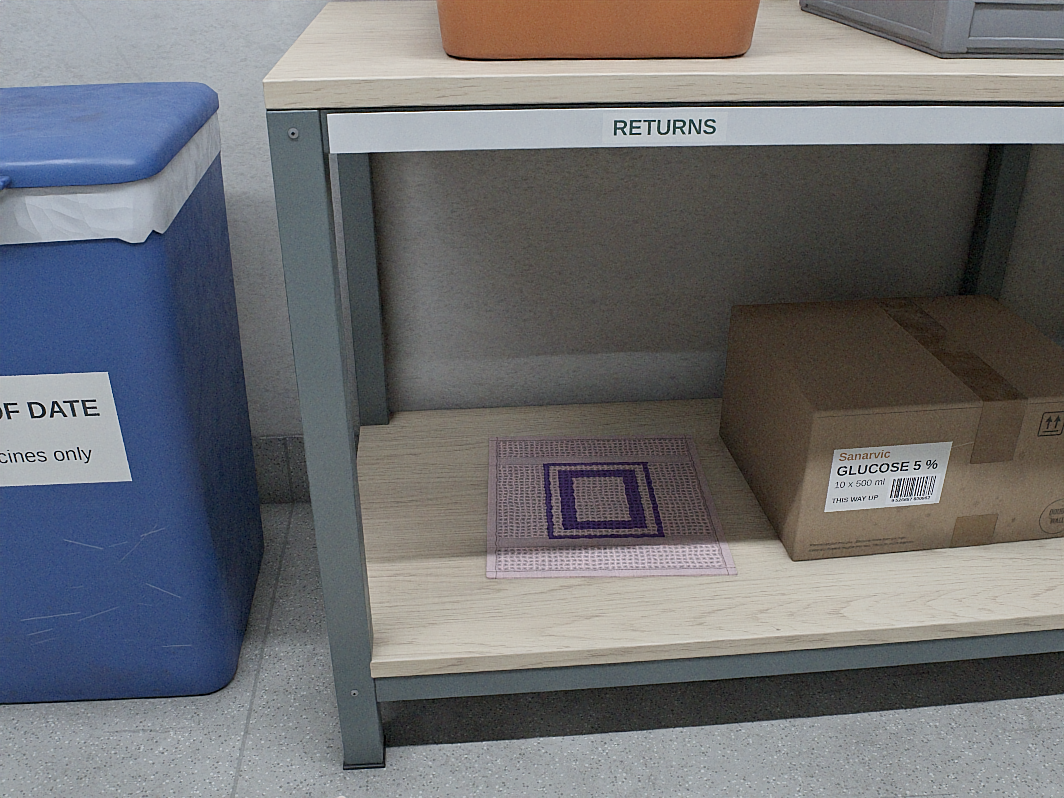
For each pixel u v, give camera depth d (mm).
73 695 993
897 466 960
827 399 942
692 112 676
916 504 985
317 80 645
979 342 1059
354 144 665
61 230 765
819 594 954
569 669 900
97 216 762
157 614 953
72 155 743
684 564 992
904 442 949
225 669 1011
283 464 1297
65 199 754
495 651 884
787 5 1033
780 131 688
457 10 682
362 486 1121
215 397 977
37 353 813
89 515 893
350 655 866
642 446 1196
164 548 917
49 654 965
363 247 1139
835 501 969
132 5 1032
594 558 1001
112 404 841
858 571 985
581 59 709
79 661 972
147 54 1056
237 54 1065
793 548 993
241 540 1087
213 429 965
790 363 1011
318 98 650
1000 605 937
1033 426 960
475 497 1102
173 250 829
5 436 846
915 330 1084
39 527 894
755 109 679
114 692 995
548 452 1183
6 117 834
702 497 1099
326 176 684
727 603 943
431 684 893
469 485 1124
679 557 1002
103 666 978
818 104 685
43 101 892
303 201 681
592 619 922
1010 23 727
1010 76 685
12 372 819
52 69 1052
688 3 689
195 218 907
